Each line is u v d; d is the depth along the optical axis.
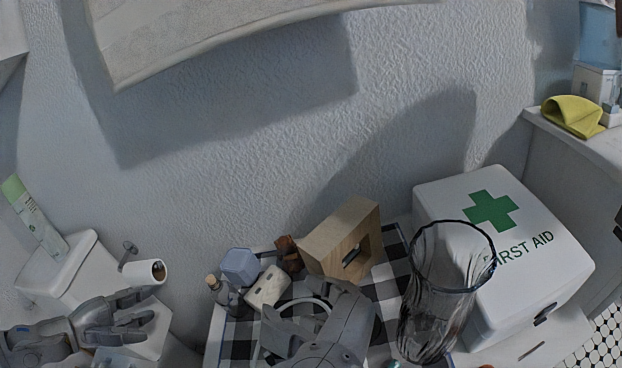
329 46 0.294
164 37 0.194
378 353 0.266
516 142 0.389
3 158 0.304
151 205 0.424
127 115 0.318
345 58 0.304
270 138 0.365
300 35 0.283
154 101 0.313
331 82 0.323
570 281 0.165
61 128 0.306
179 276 0.561
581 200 0.265
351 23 0.277
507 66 0.304
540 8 0.235
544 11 0.236
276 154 0.381
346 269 0.360
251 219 0.455
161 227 0.458
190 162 0.378
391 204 0.455
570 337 0.166
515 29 0.266
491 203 0.302
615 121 0.202
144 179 0.389
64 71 0.250
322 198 0.436
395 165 0.406
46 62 0.229
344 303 0.194
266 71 0.308
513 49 0.286
